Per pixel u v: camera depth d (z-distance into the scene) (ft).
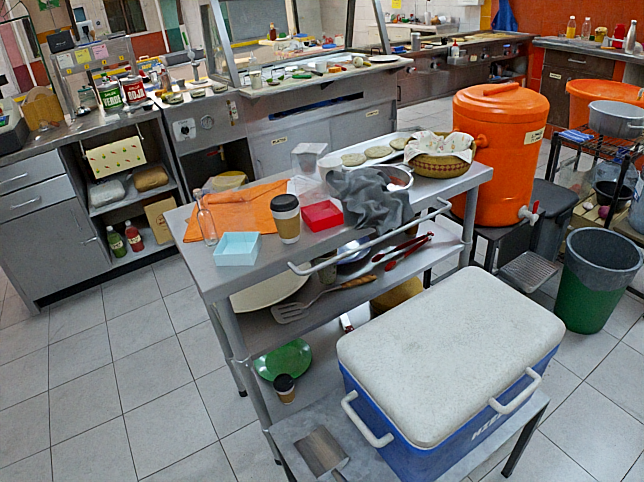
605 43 9.223
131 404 4.985
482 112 3.909
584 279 4.741
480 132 4.044
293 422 3.070
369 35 17.864
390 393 2.238
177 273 7.427
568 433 4.074
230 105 6.993
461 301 2.808
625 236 5.220
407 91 9.411
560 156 10.389
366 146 4.323
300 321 3.470
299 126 7.994
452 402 2.137
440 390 2.213
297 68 8.523
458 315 2.696
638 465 3.585
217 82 7.801
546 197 5.367
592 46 9.305
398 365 2.397
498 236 4.453
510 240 5.829
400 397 2.205
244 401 4.945
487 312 2.688
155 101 6.963
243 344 3.066
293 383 3.862
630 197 5.612
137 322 6.354
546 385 4.658
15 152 5.416
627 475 3.527
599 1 9.992
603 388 4.475
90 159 5.852
